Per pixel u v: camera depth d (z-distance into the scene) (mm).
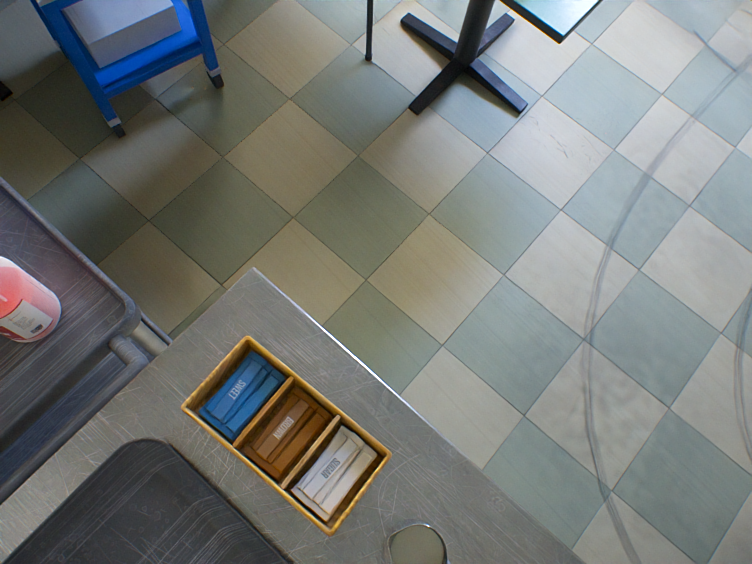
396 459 828
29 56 2021
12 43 2031
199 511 786
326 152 1995
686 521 1712
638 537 1689
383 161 2002
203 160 1950
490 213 1971
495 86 2084
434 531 727
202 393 803
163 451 795
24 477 825
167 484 793
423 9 2210
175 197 1903
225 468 808
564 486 1716
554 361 1829
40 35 2049
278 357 860
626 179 2050
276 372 826
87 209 1866
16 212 982
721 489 1748
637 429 1784
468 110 2090
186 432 818
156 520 779
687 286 1942
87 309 941
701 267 1967
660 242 1985
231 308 877
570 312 1883
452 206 1969
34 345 918
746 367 1871
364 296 1848
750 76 2229
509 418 1764
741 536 1711
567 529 1681
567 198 2011
